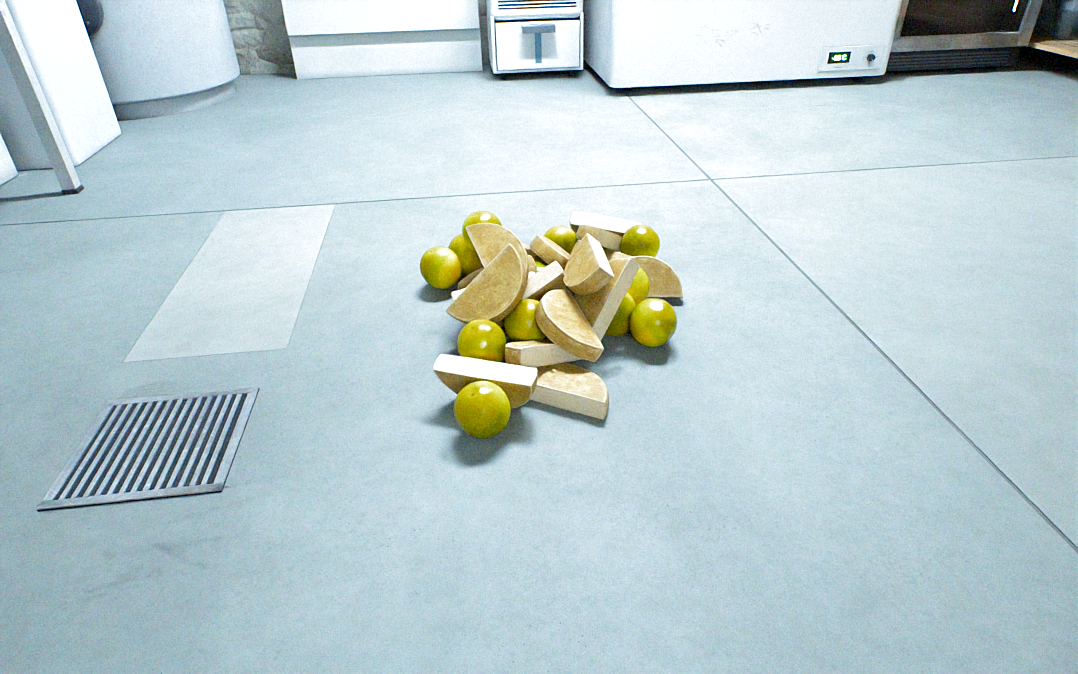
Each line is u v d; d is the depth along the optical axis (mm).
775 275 1227
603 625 642
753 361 1001
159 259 1326
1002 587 669
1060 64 2672
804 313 1114
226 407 924
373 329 1094
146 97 2166
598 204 1526
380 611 658
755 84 2473
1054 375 960
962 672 597
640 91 2412
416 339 1067
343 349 1047
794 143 1877
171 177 1727
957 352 1012
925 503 763
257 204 1561
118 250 1364
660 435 867
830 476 801
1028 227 1384
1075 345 1023
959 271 1228
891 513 752
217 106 2333
